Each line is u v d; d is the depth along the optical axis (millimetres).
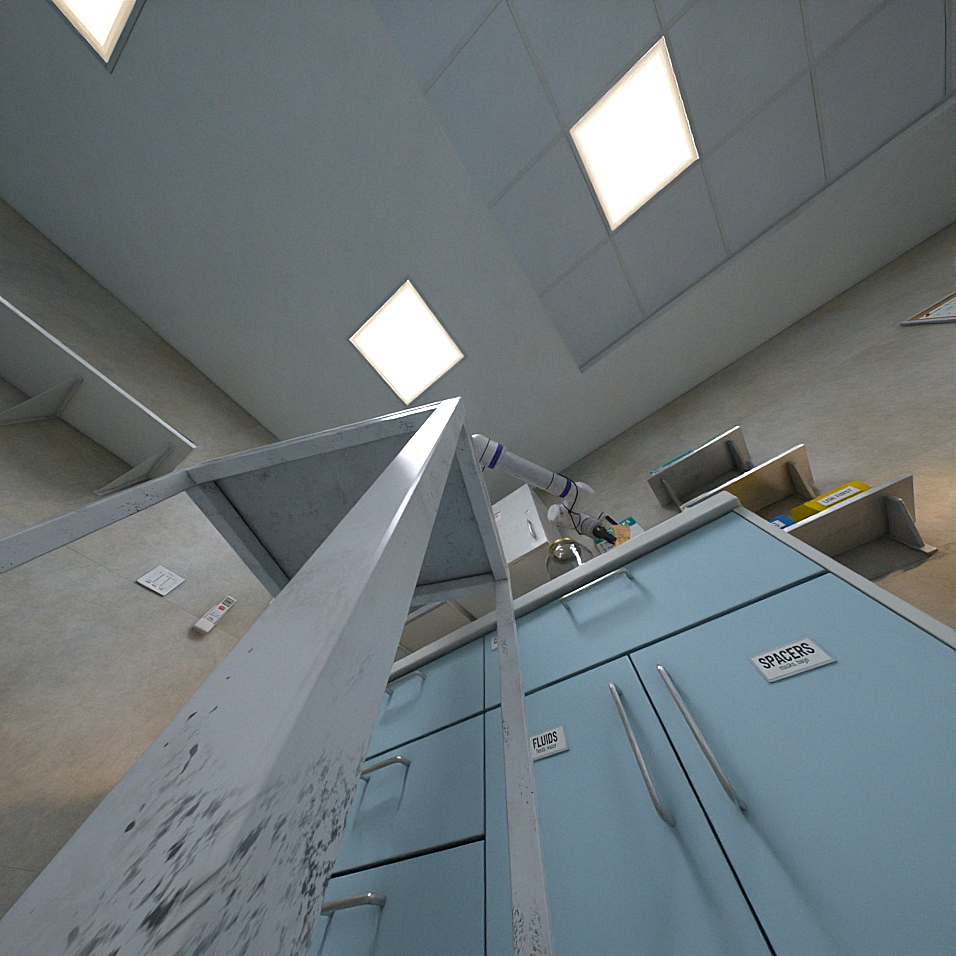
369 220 1508
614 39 1336
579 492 1230
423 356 1811
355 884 459
